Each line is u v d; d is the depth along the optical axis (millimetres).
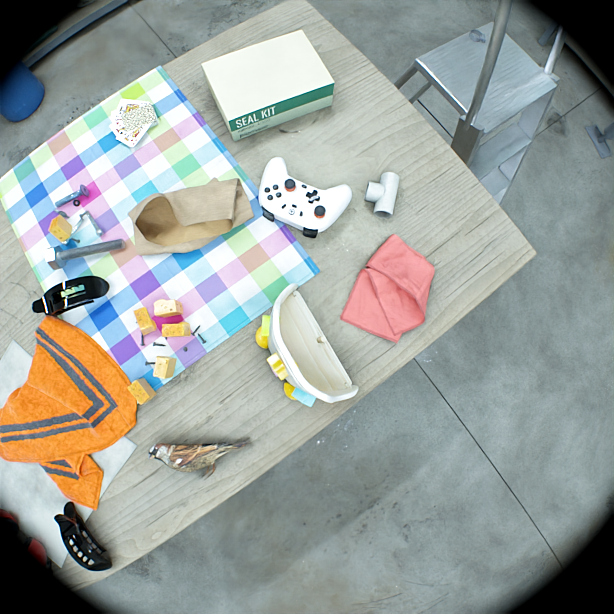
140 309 504
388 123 599
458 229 573
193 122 587
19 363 516
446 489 1319
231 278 547
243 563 1254
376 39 1625
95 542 459
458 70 716
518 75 722
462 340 1411
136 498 494
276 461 510
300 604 1233
